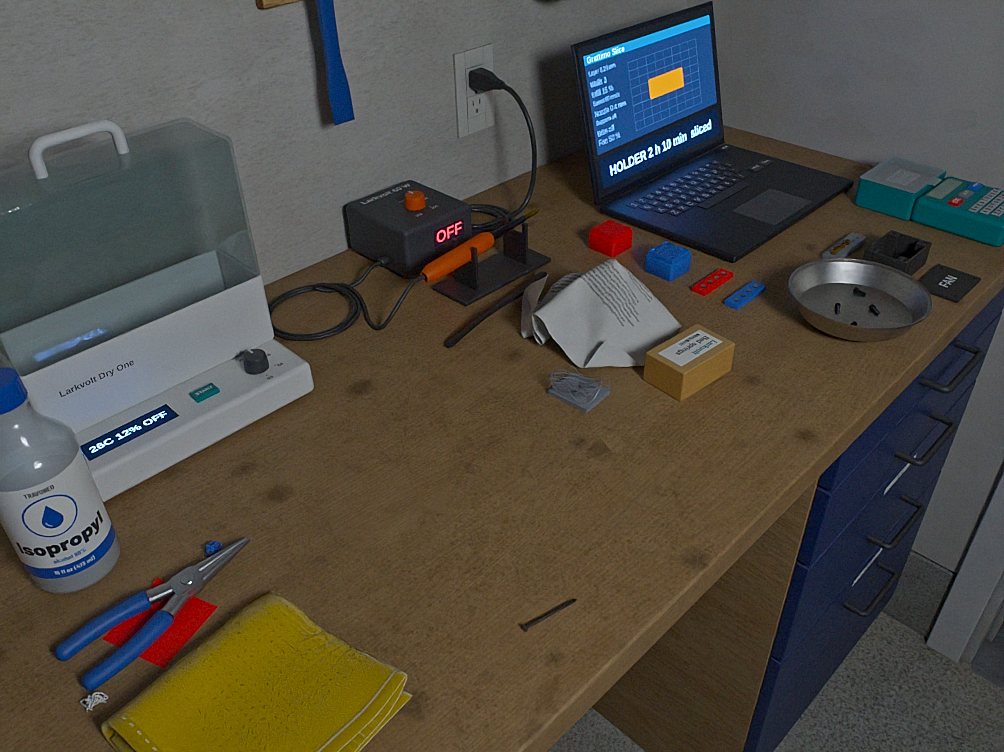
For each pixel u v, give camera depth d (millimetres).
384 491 741
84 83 798
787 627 1075
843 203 1186
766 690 1162
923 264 1035
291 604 626
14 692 586
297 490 744
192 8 842
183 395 795
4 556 689
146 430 753
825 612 1186
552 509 718
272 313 986
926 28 1172
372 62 1022
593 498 727
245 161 955
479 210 1181
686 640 1243
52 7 752
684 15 1216
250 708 561
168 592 642
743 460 761
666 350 843
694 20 1233
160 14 822
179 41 846
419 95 1095
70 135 681
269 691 572
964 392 1273
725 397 836
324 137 1017
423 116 1114
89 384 740
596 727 1517
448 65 1109
